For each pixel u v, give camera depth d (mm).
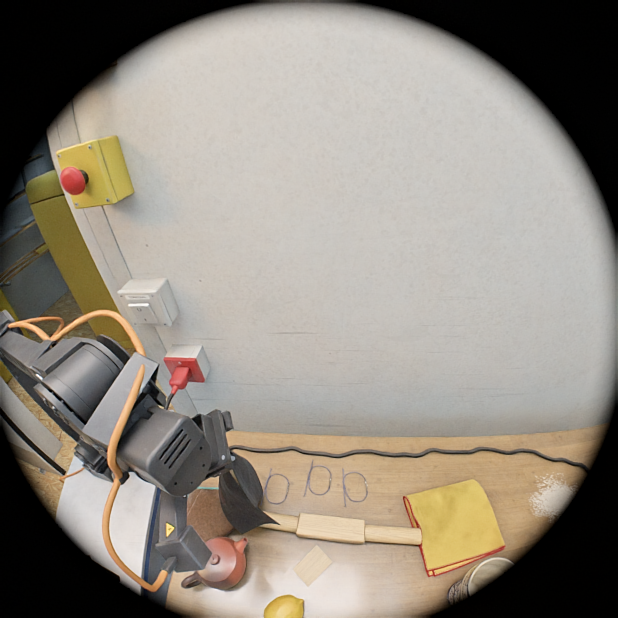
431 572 411
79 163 335
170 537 250
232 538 476
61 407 198
